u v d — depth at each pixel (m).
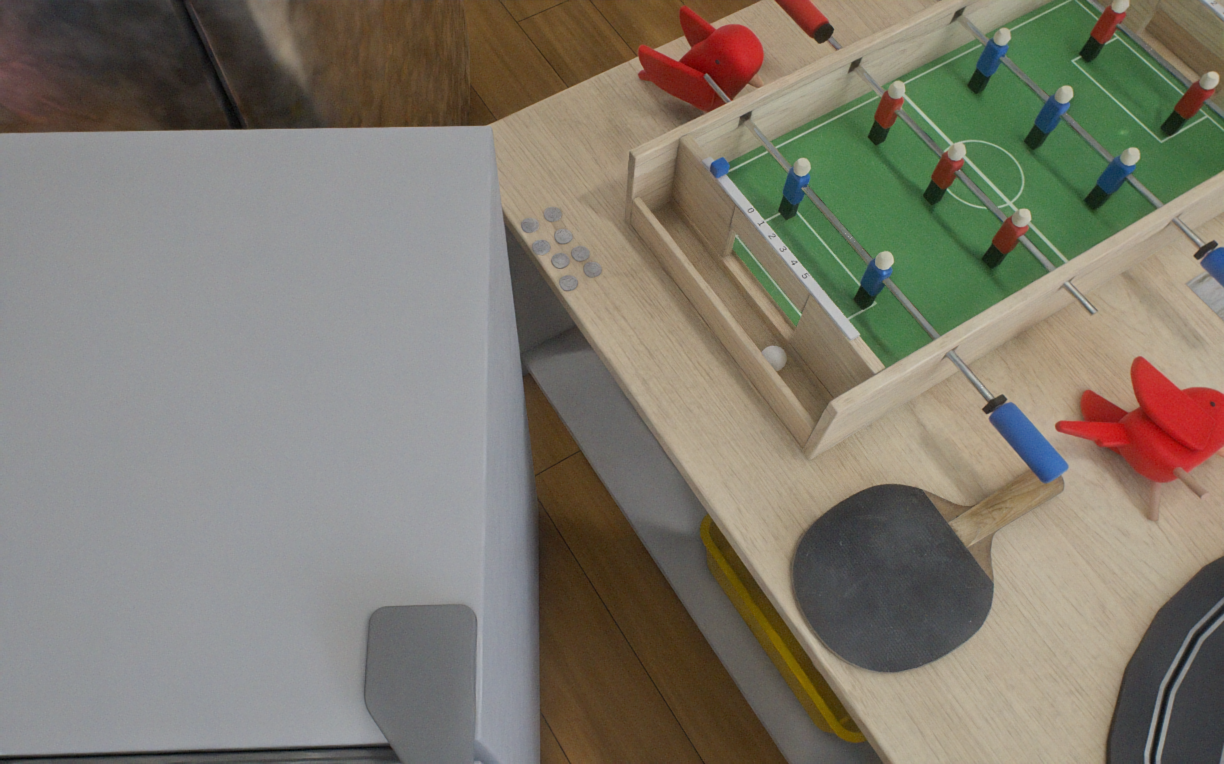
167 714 0.498
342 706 0.501
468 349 0.592
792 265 0.846
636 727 1.308
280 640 0.515
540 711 1.315
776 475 0.884
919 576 0.832
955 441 0.901
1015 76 1.057
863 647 0.810
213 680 0.506
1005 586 0.842
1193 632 0.819
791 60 1.103
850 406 0.796
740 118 0.949
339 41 1.000
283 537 0.540
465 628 0.510
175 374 0.582
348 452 0.562
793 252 0.954
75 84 0.930
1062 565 0.851
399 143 0.660
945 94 1.044
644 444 1.403
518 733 0.813
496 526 0.627
